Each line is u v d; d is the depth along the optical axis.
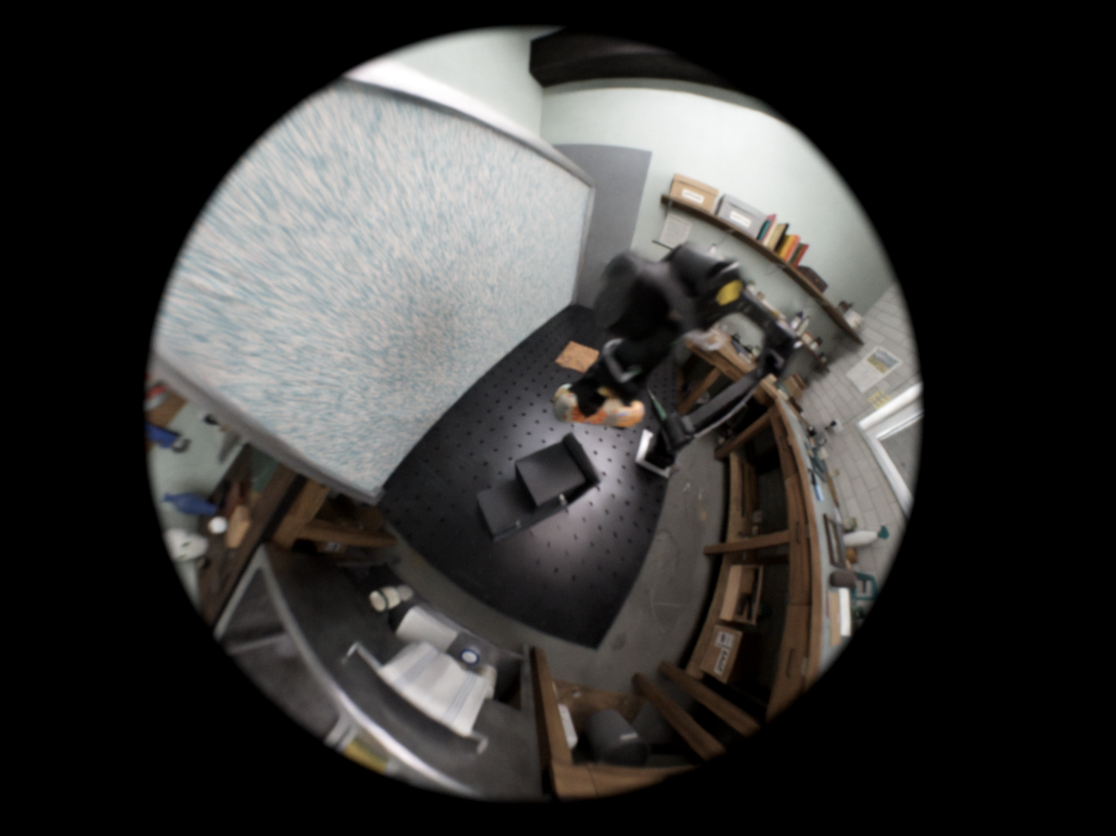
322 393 0.228
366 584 0.553
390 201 0.142
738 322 0.993
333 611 0.174
